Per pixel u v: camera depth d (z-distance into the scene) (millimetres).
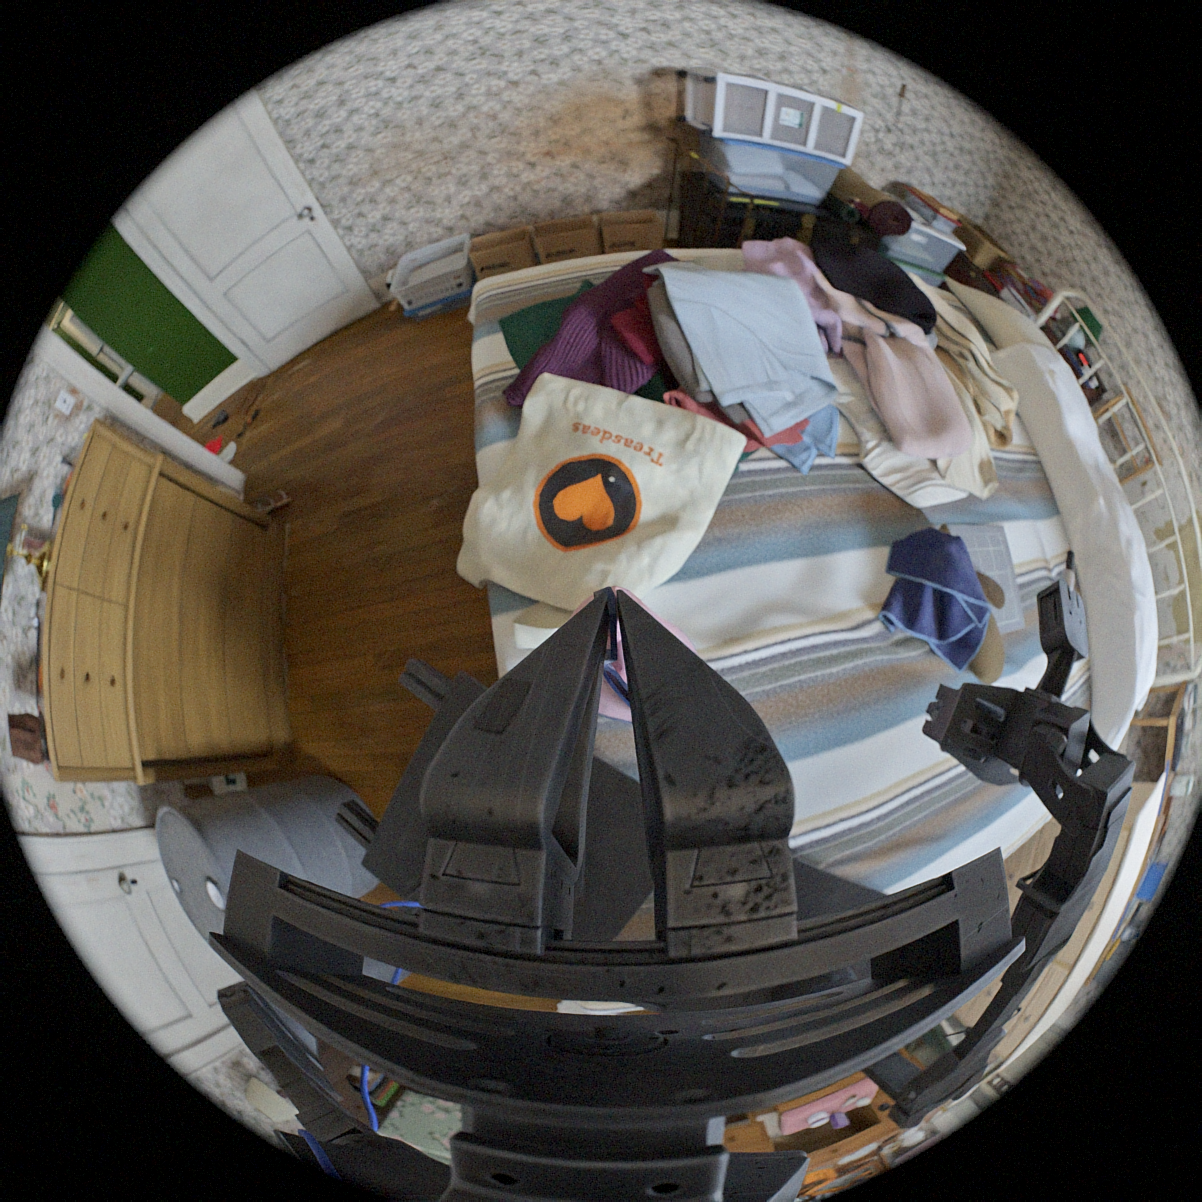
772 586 585
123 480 518
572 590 558
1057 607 141
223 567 1011
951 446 531
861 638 561
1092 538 472
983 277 951
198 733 778
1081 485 477
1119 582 391
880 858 492
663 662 83
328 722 1247
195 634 847
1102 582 448
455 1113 634
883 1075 118
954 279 1195
